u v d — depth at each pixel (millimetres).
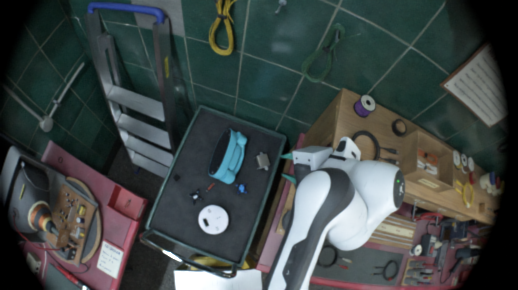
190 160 962
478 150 570
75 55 880
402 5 342
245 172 972
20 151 502
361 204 333
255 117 1019
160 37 620
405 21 371
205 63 782
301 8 465
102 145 1439
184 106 1163
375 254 822
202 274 894
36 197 531
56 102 829
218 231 835
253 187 952
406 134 621
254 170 979
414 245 847
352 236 330
